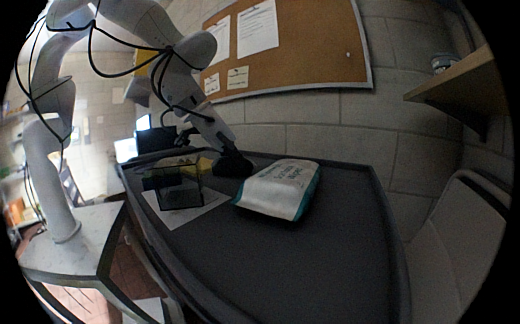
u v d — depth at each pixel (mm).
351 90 381
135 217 589
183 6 779
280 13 413
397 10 173
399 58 250
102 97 1449
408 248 255
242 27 524
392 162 346
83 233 179
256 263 125
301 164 277
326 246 137
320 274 104
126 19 126
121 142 1067
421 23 135
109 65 1380
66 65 679
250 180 218
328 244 140
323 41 370
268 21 451
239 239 160
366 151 396
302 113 499
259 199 199
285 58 465
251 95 592
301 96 485
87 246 152
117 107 1722
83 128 1247
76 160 1201
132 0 105
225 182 336
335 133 447
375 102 345
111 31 893
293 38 424
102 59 1228
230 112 696
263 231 174
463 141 149
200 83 767
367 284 78
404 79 263
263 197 197
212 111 275
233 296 88
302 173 231
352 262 108
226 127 296
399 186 339
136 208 172
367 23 268
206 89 743
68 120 170
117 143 1033
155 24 177
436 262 111
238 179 353
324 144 477
